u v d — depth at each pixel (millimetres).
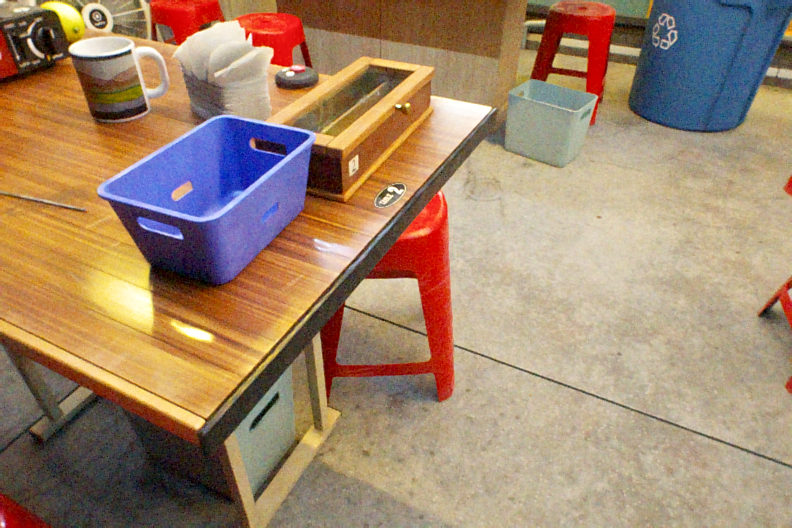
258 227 515
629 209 1999
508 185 2124
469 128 778
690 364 1417
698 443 1233
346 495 1127
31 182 645
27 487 1132
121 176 488
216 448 399
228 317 471
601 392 1342
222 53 711
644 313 1566
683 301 1608
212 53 693
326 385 1263
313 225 582
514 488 1143
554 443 1228
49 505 1102
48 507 1099
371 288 1637
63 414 1242
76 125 770
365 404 1306
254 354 439
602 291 1639
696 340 1484
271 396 1042
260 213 508
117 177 485
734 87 2382
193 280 509
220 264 480
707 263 1752
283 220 561
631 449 1219
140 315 472
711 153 2359
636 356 1436
